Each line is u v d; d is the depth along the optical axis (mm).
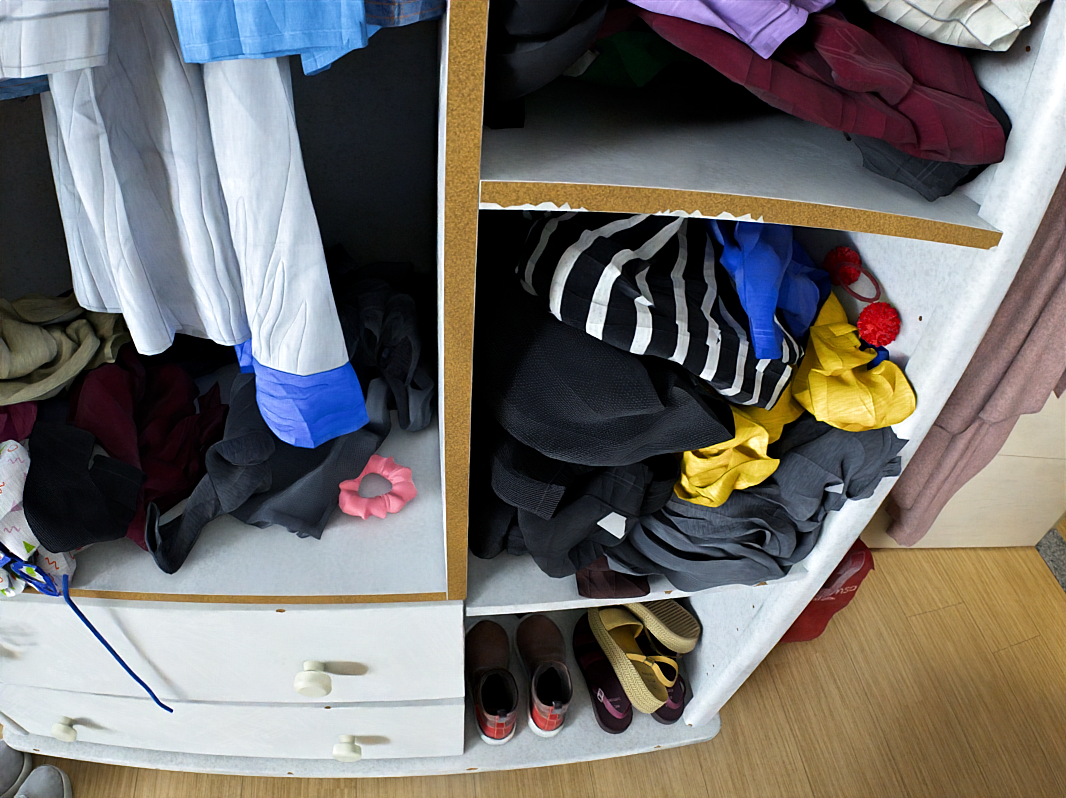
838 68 274
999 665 1046
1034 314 737
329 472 589
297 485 573
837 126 292
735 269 451
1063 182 642
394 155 725
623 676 893
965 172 316
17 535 433
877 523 1230
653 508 491
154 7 337
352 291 707
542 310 419
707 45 268
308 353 495
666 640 923
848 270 535
